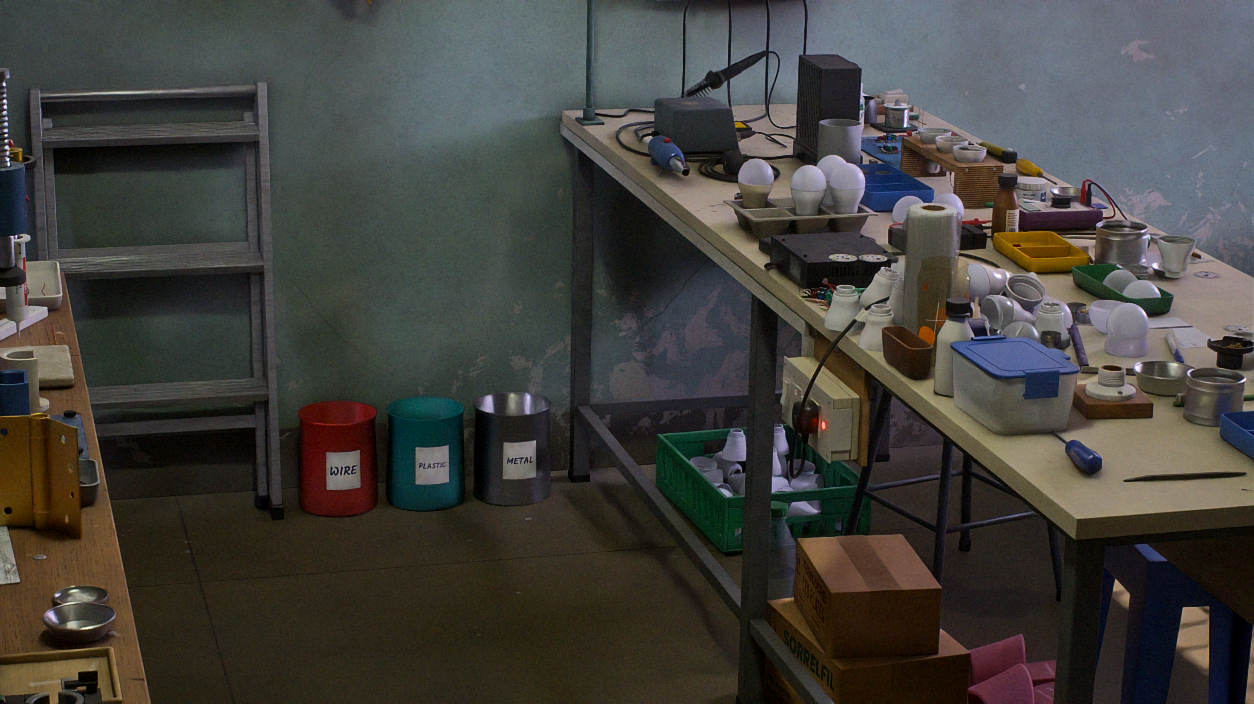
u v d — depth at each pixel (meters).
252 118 4.819
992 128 5.248
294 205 4.907
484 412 4.956
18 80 4.703
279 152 4.870
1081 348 3.348
